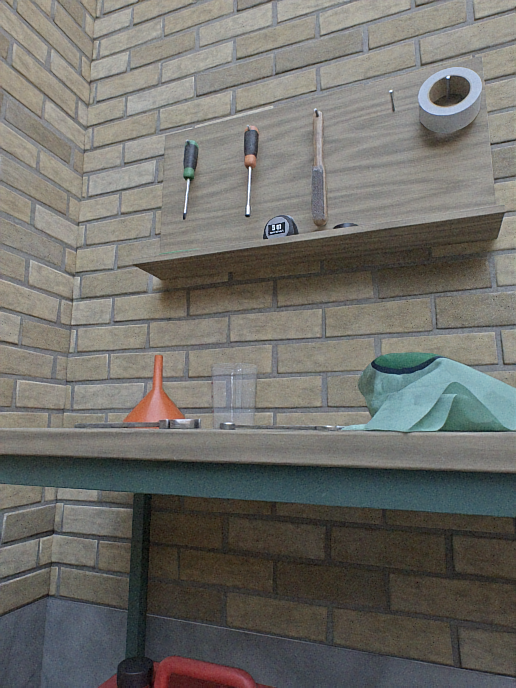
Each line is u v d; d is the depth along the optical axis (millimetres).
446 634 836
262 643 945
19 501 1092
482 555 835
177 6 1332
